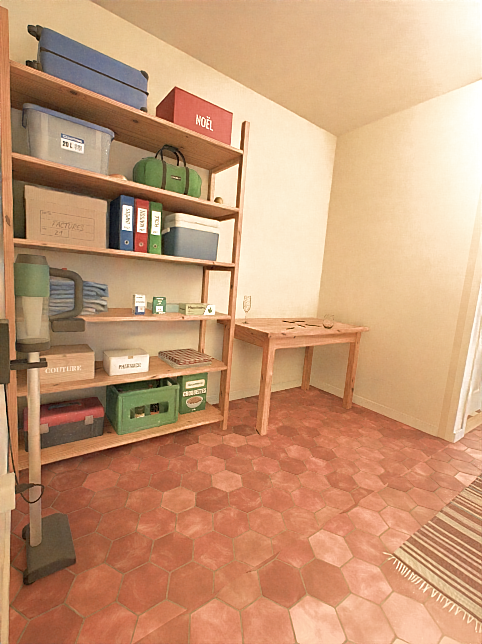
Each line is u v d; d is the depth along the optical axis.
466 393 2.329
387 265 2.677
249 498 1.544
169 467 1.745
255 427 2.302
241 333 2.359
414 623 1.018
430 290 2.403
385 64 2.049
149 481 1.618
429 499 1.642
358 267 2.903
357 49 1.939
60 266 1.851
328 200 3.146
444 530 1.424
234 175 2.457
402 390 2.591
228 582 1.108
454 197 2.261
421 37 1.812
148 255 1.714
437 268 2.360
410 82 2.205
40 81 1.358
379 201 2.725
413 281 2.504
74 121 1.477
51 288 1.544
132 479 1.619
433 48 1.886
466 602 1.095
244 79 2.312
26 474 1.594
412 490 1.706
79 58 1.418
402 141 2.556
